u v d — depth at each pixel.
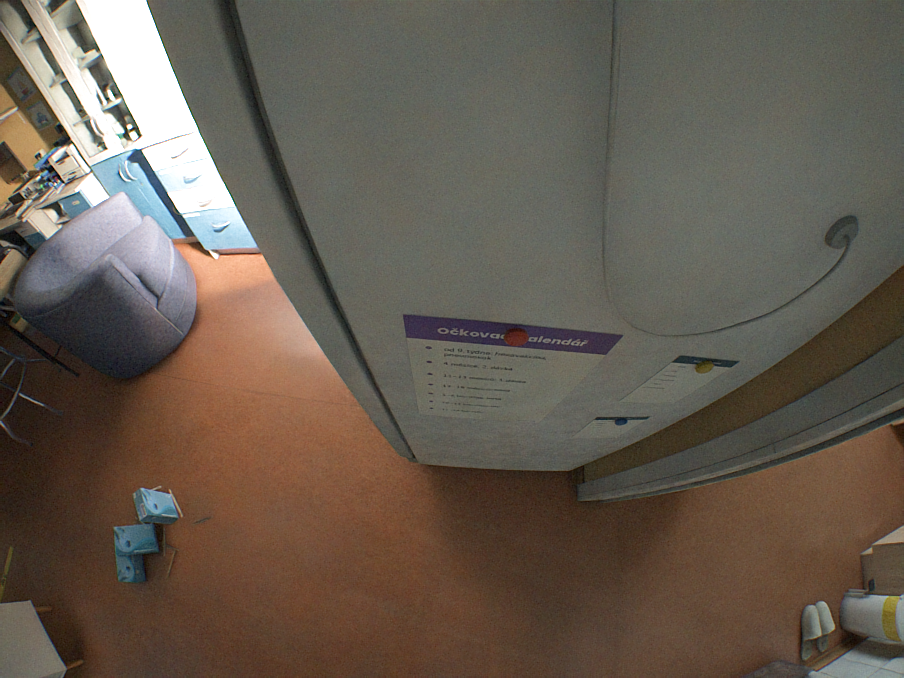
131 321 1.005
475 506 1.031
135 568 0.723
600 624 0.795
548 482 1.073
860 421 0.195
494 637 0.792
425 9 0.089
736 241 0.168
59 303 0.696
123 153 1.021
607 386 0.389
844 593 0.623
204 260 1.633
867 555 0.659
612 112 0.109
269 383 1.244
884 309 0.167
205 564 0.840
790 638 0.600
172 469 1.013
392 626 0.806
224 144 0.141
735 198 0.141
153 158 0.980
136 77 0.764
